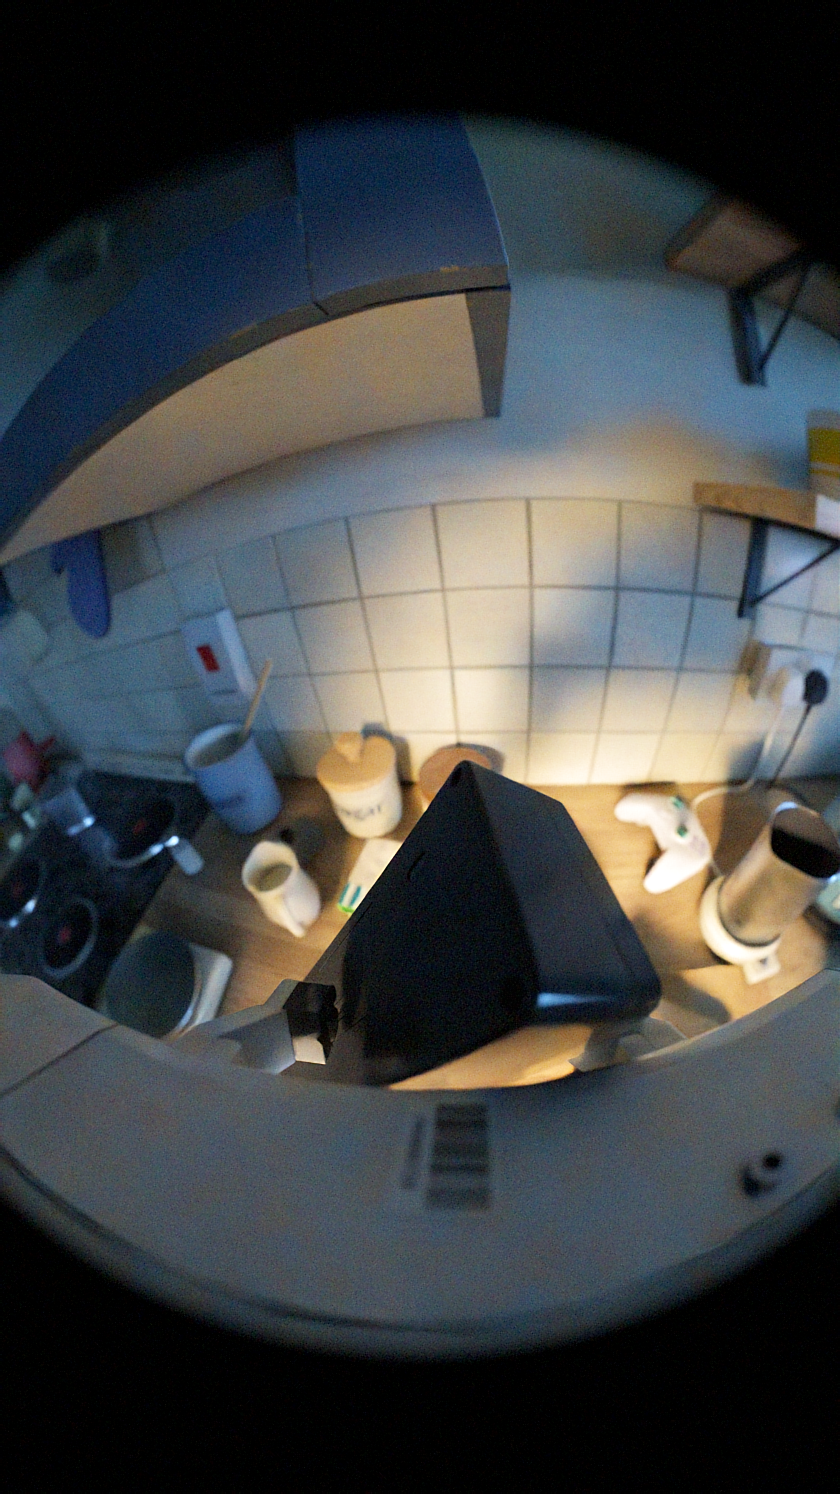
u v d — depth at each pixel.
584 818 0.500
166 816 0.603
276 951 0.388
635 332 0.187
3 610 0.501
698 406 0.219
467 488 0.344
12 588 0.500
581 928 0.052
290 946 0.394
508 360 0.245
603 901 0.063
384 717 0.543
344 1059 0.072
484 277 0.060
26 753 0.671
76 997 0.296
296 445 0.297
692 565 0.327
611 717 0.471
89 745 0.790
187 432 0.158
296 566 0.422
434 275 0.059
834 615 0.289
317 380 0.144
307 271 0.057
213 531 0.410
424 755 0.572
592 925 0.054
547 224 0.112
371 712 0.540
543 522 0.344
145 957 0.327
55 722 0.774
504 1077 0.055
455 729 0.534
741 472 0.246
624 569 0.354
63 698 0.693
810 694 0.317
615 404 0.250
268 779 0.557
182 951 0.339
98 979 0.329
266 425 0.204
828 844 0.214
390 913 0.090
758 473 0.238
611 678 0.437
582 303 0.180
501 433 0.299
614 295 0.162
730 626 0.354
